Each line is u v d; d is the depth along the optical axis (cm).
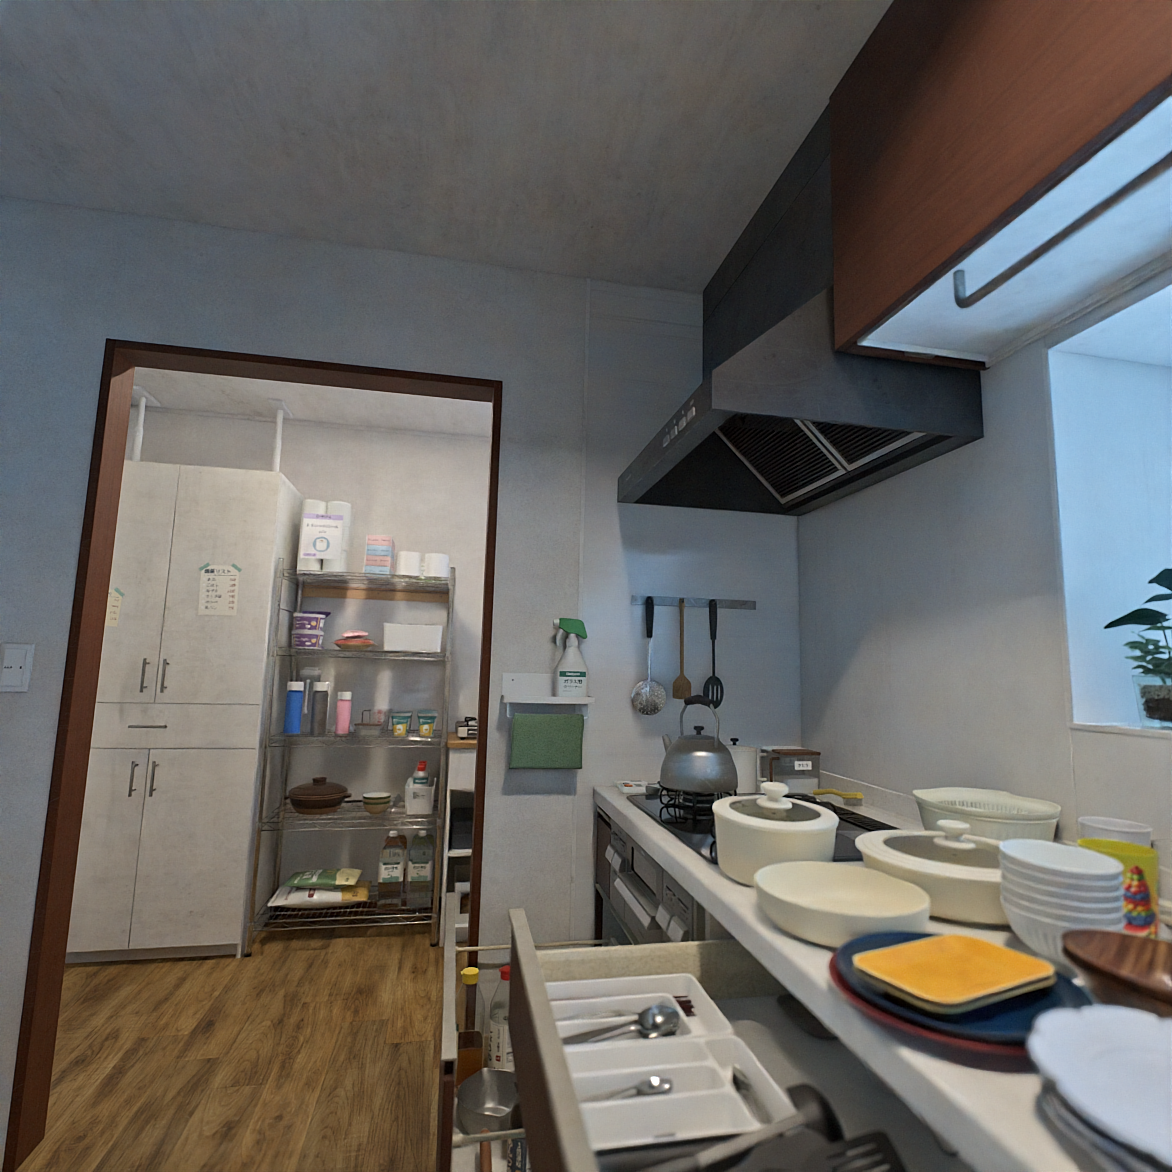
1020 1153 46.8
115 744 262.9
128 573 271.3
